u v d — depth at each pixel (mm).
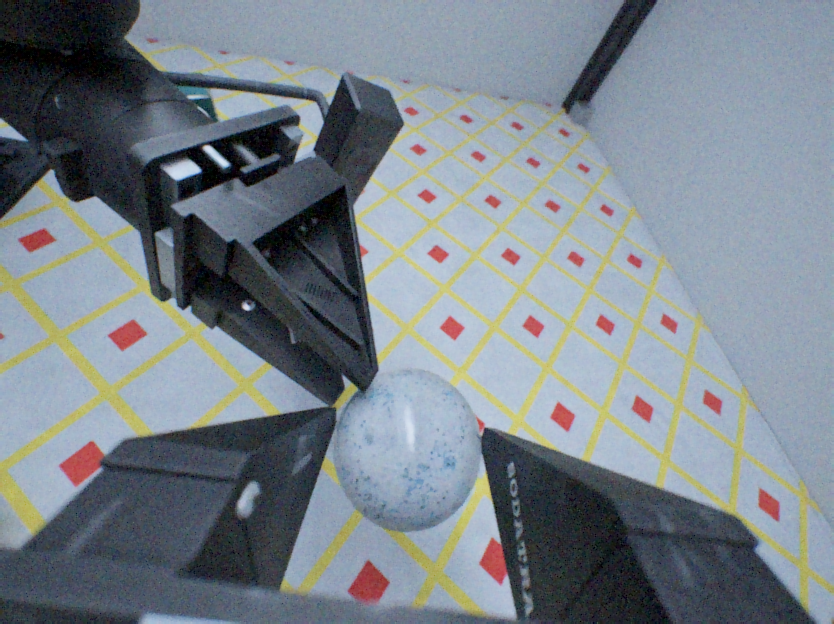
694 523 57
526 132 692
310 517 287
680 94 549
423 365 380
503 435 125
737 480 389
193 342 341
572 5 610
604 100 706
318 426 113
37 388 294
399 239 470
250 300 156
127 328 335
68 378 302
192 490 54
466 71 694
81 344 319
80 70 113
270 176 128
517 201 569
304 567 270
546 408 385
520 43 658
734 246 475
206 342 344
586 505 67
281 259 135
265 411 322
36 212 378
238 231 106
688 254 537
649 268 551
